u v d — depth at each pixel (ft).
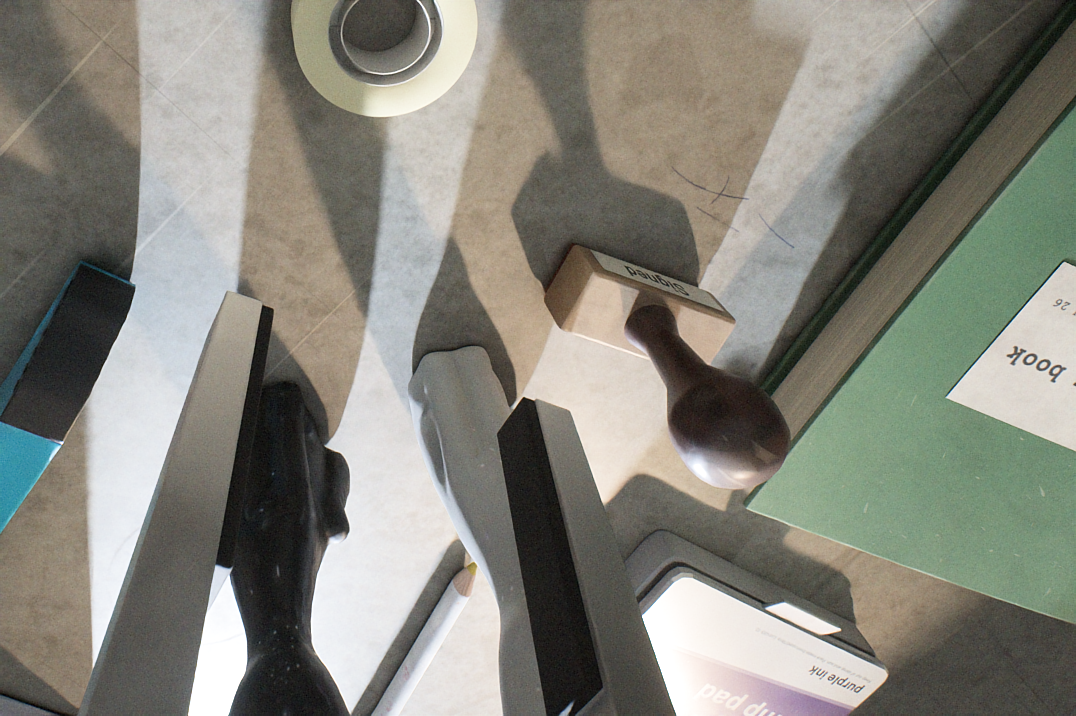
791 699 1.030
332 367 0.876
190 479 0.255
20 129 0.749
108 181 0.776
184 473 0.256
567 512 0.301
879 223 0.879
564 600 0.274
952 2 0.798
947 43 0.813
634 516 0.989
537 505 0.308
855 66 0.812
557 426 0.337
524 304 0.873
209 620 0.977
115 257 0.805
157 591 0.224
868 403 0.849
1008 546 0.938
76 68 0.735
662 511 0.990
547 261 0.857
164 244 0.805
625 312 0.810
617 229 0.852
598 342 0.822
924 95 0.830
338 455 0.878
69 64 0.733
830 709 1.043
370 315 0.859
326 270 0.835
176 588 0.227
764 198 0.855
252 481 0.766
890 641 1.103
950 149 0.849
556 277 0.846
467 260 0.848
